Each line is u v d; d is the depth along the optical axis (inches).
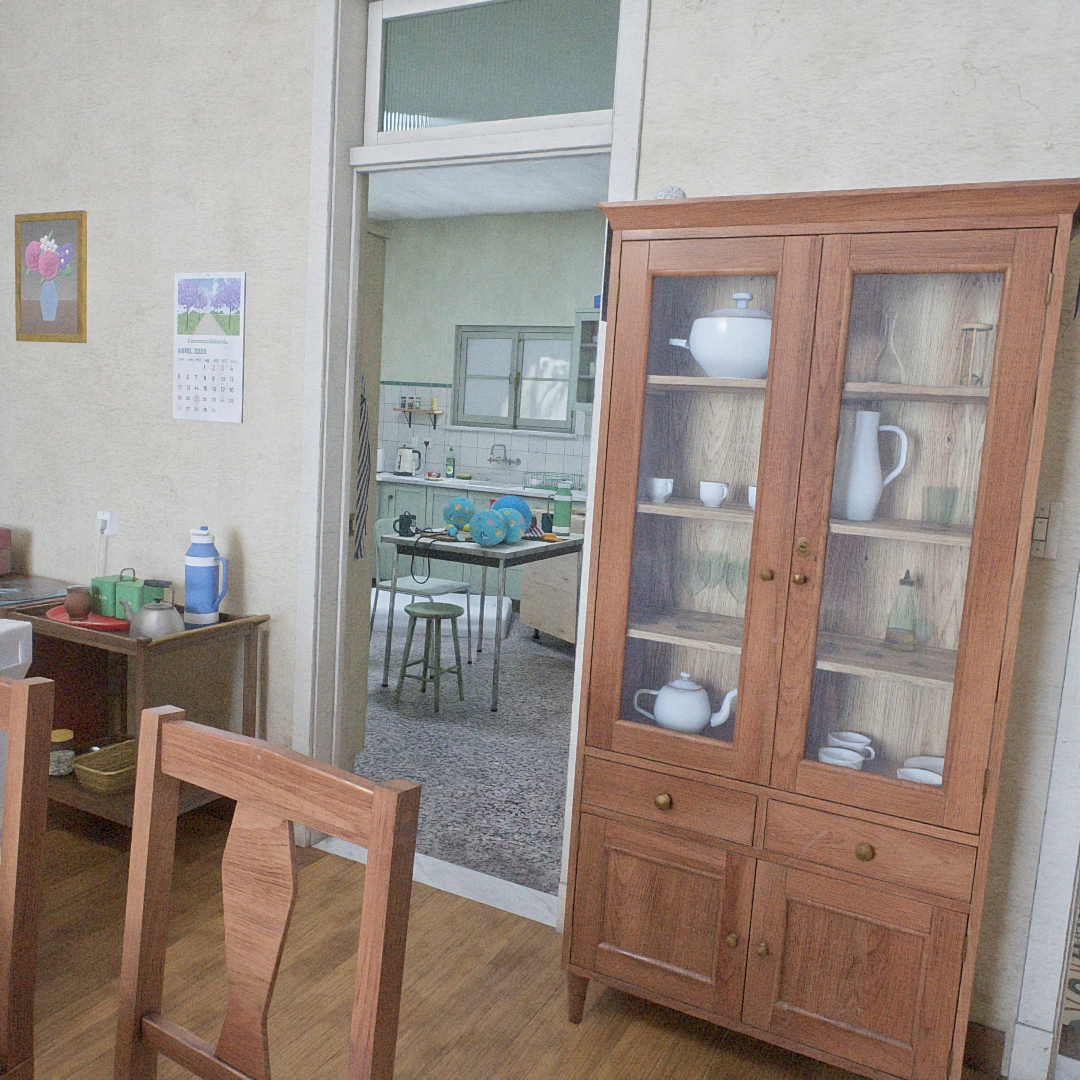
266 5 106.40
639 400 74.96
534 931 98.04
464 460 290.02
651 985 78.85
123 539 124.54
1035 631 76.17
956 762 66.46
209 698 119.70
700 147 85.30
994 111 74.44
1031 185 60.47
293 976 87.59
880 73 77.97
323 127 103.34
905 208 64.70
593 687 78.99
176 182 114.91
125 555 124.62
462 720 165.28
